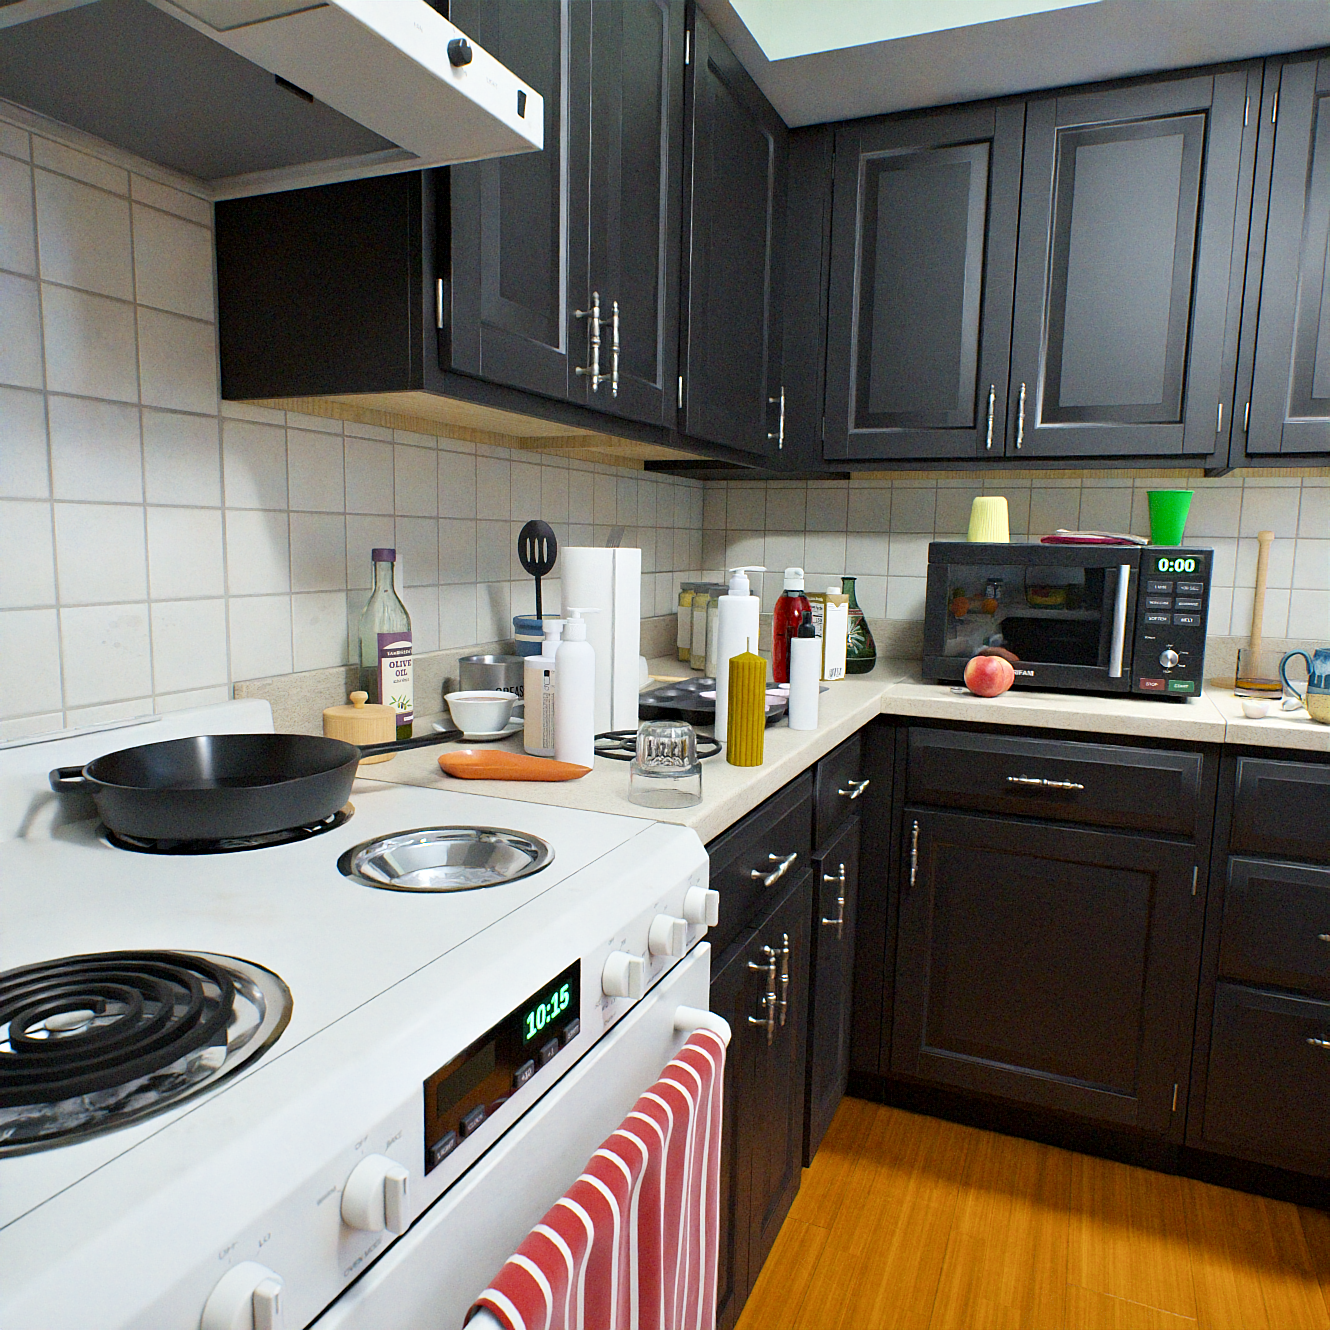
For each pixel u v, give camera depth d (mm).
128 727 1065
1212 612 2261
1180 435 1965
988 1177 1913
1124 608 1856
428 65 838
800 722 1559
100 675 1102
